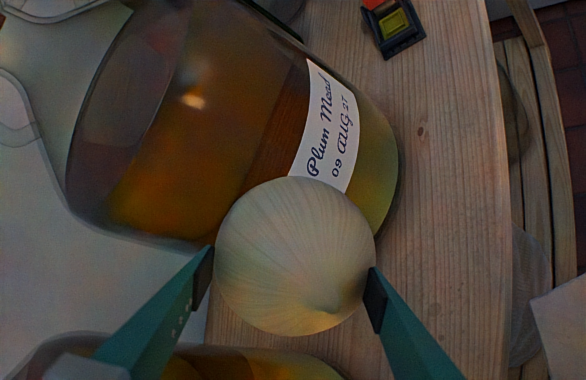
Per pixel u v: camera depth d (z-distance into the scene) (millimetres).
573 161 764
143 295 403
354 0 428
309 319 164
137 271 402
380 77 373
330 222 165
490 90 293
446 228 291
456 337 262
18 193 321
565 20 831
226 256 169
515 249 477
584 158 747
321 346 335
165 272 426
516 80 825
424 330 120
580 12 803
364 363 304
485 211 273
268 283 159
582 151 753
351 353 314
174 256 437
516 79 826
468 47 315
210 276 171
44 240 335
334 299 147
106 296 373
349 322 324
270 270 159
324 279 154
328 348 330
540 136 761
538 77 789
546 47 794
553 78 765
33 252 325
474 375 245
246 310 168
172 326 118
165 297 119
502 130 290
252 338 391
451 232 287
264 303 162
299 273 156
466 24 322
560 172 714
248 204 173
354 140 267
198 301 148
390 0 366
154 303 114
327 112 249
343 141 258
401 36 350
